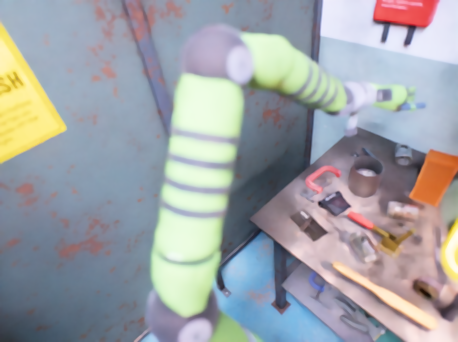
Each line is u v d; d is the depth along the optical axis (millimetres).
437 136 1149
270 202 1126
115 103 810
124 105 830
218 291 1768
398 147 1176
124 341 1346
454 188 536
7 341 922
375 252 874
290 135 1521
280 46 465
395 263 898
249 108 1204
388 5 996
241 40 397
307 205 1094
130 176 954
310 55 1325
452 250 439
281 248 1217
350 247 954
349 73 1281
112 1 693
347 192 1111
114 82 782
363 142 1292
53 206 822
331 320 1295
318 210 1071
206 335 465
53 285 942
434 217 991
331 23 1220
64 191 824
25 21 604
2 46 597
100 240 989
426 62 1040
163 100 891
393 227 984
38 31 625
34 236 824
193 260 433
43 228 831
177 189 414
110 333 1250
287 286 1425
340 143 1307
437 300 813
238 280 1800
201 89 390
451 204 513
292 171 1720
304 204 1099
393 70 1137
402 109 766
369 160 1081
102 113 798
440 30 963
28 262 847
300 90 536
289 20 1130
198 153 404
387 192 1087
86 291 1050
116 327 1260
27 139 702
